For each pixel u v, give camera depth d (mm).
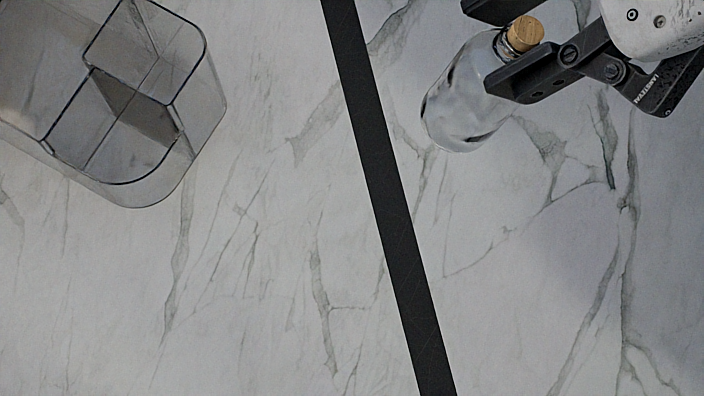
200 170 1014
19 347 985
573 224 988
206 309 985
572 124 1008
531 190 996
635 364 958
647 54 602
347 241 993
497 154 1005
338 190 1004
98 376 976
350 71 1029
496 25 696
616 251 981
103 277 996
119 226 1006
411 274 984
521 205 994
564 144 1004
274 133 1019
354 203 1001
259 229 999
